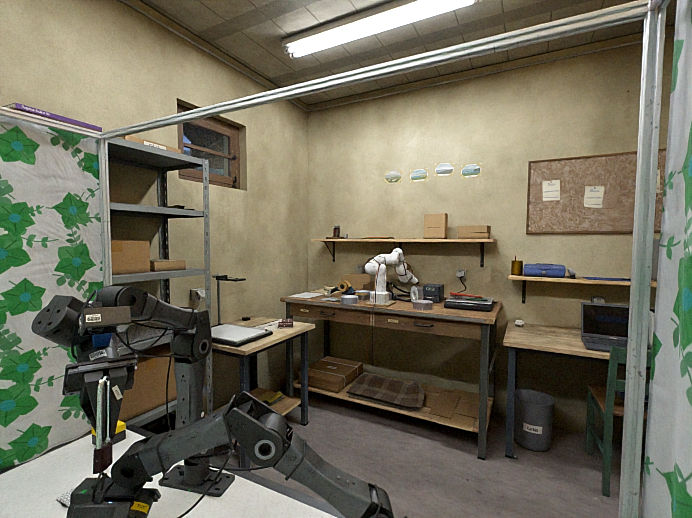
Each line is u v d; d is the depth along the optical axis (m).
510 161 2.581
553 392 2.521
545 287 2.513
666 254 0.505
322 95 3.164
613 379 1.794
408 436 2.396
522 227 2.564
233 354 2.003
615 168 2.277
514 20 2.081
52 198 1.057
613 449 2.257
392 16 1.937
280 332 2.287
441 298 2.622
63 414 1.100
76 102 1.676
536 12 2.008
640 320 0.527
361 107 3.129
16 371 0.989
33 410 1.021
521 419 2.262
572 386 2.464
